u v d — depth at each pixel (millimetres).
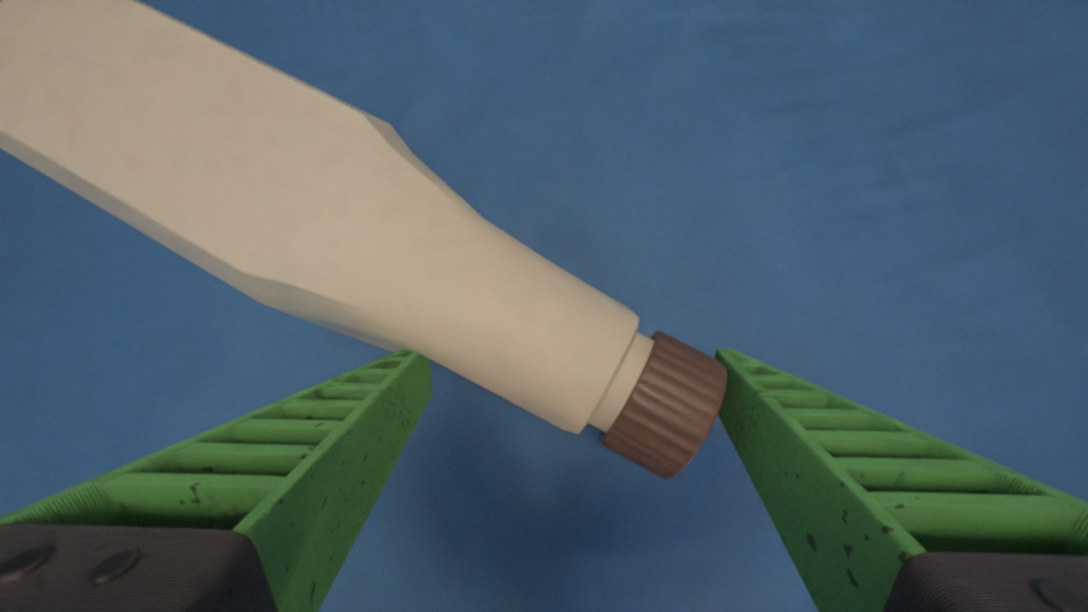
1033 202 201
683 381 100
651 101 225
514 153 221
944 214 202
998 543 62
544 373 99
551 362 99
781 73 225
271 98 104
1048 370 182
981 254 196
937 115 215
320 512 71
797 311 194
